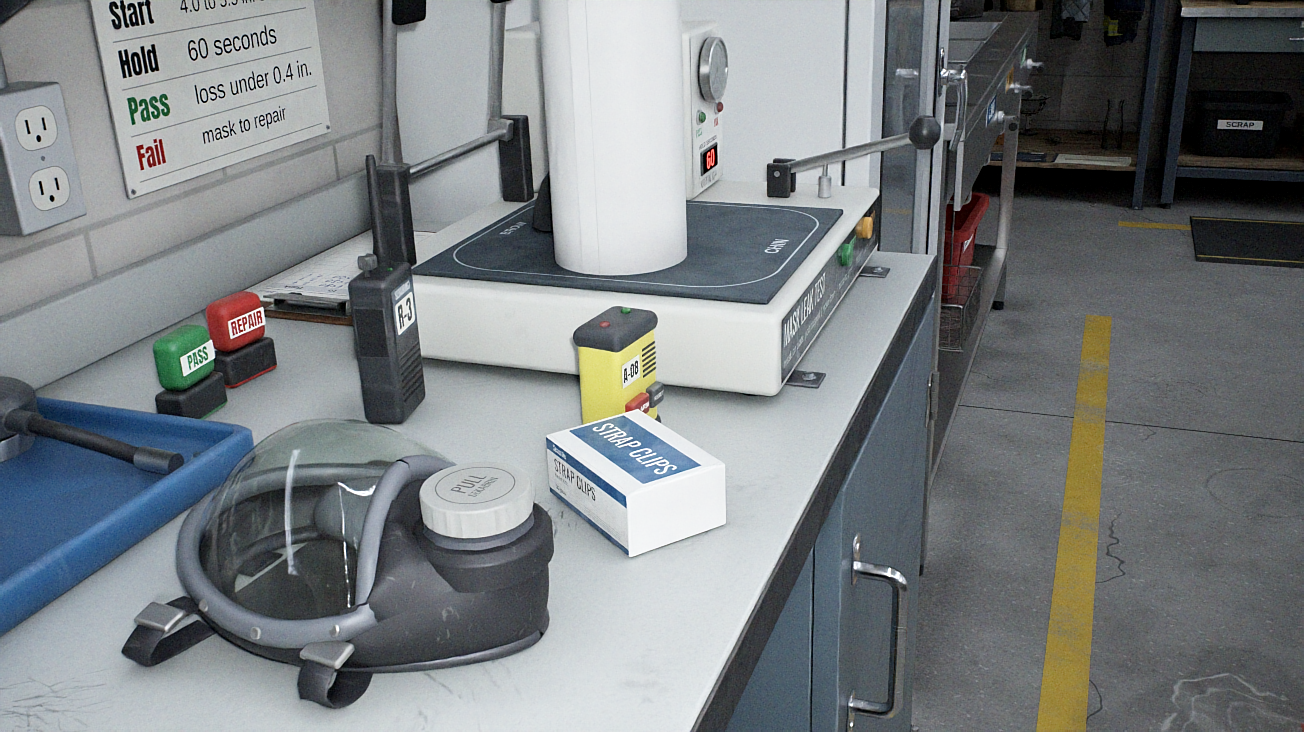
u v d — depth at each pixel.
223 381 1.025
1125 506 2.641
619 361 0.882
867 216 1.272
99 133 1.145
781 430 0.947
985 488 2.740
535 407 1.005
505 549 0.655
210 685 0.668
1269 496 2.659
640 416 0.867
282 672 0.677
